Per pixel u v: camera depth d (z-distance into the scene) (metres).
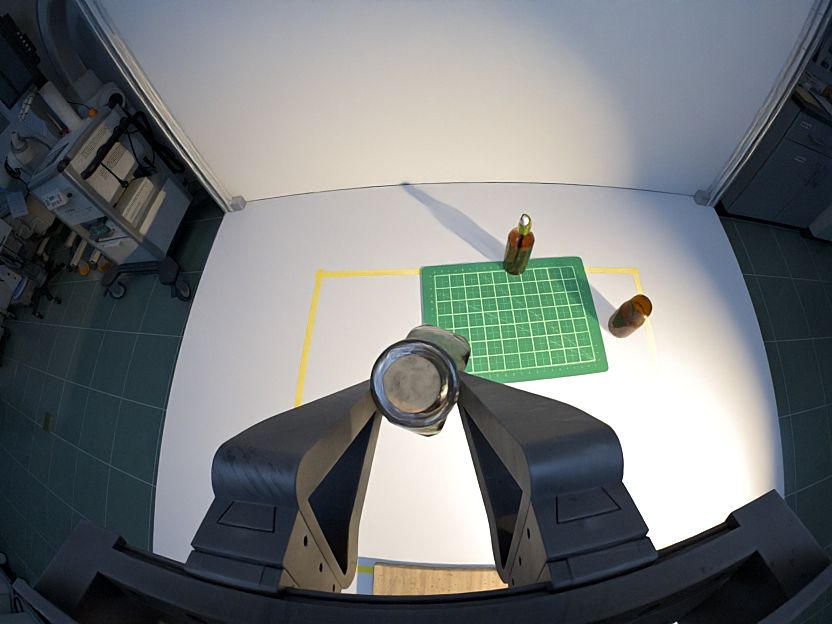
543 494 0.052
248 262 0.666
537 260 0.587
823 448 0.838
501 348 0.528
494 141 0.582
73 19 0.765
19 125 0.896
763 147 0.999
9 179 1.025
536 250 0.600
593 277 0.564
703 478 0.388
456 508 0.436
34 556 0.957
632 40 0.348
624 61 0.385
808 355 1.057
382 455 0.481
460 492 0.446
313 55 0.426
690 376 0.463
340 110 0.529
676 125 0.467
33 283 1.833
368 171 0.670
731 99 0.375
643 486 0.406
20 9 0.514
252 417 0.525
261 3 0.332
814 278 1.219
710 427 0.421
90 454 1.285
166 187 1.476
